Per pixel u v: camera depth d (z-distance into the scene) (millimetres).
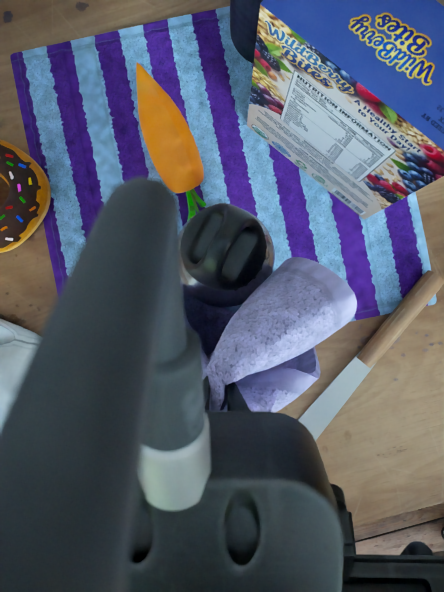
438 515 1274
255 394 248
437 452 478
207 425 71
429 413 478
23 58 479
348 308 236
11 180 444
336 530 76
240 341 229
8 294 485
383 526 1277
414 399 478
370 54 274
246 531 79
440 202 476
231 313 462
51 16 482
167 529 77
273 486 75
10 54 483
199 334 447
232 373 220
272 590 78
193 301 430
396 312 460
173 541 77
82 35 482
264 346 226
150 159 477
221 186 476
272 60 323
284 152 465
